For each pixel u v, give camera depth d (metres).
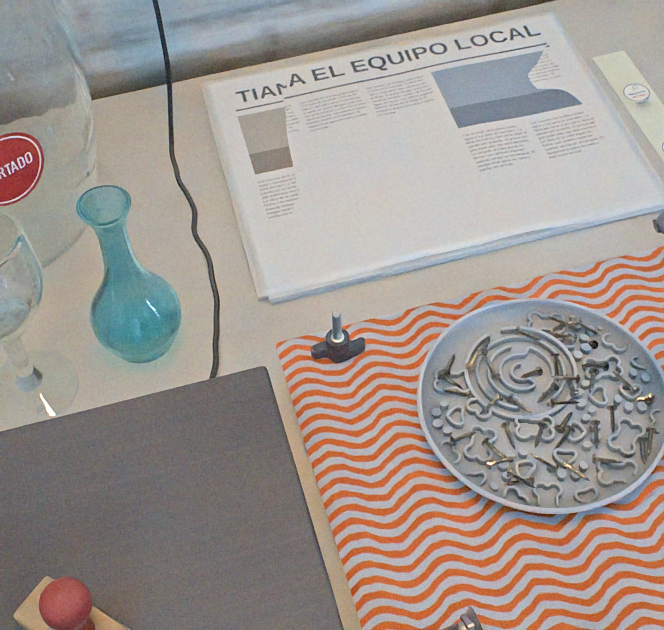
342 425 0.878
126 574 0.739
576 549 0.805
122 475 0.786
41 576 0.741
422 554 0.808
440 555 0.807
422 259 0.968
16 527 0.764
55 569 0.744
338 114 1.084
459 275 0.969
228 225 1.017
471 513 0.827
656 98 1.095
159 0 1.135
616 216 0.990
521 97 1.089
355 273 0.961
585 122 1.064
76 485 0.783
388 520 0.826
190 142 1.087
